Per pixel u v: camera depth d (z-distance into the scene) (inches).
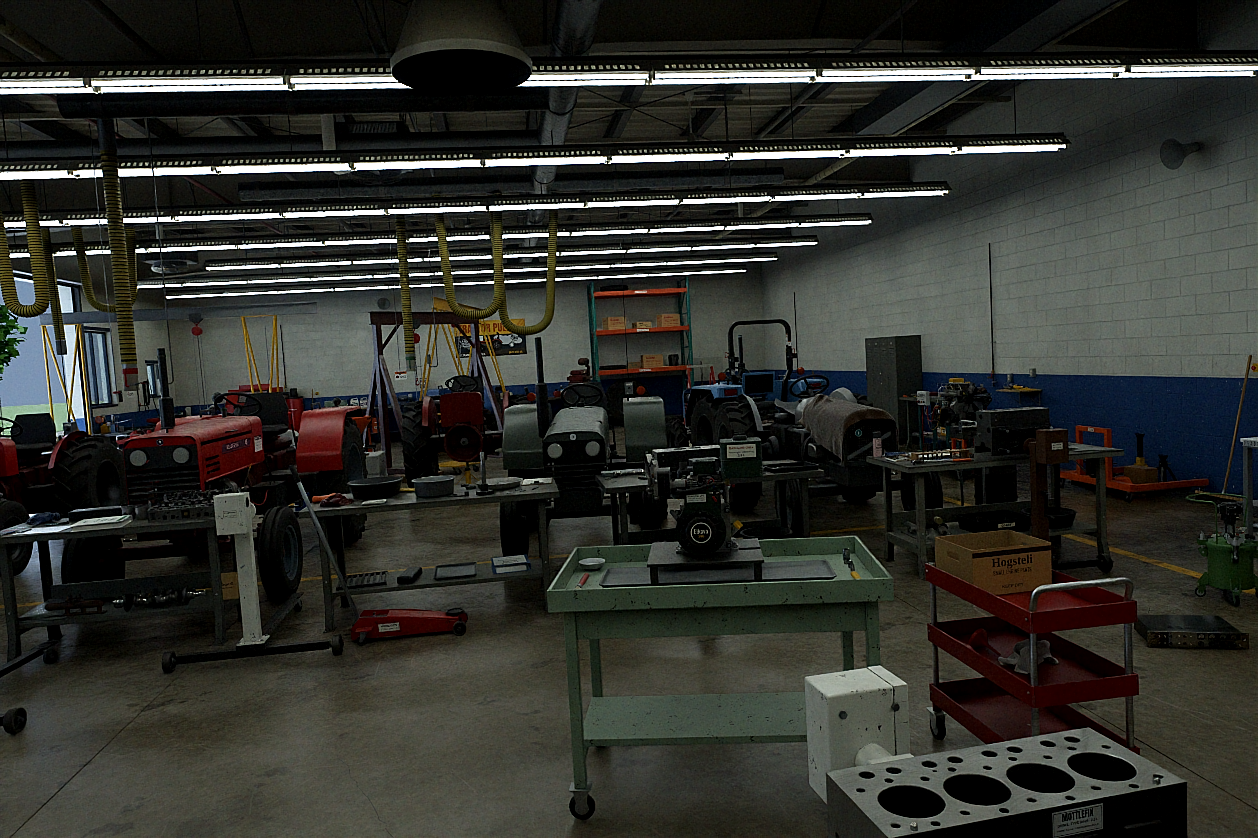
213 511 227.70
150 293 790.30
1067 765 50.96
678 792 135.92
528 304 876.19
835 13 313.94
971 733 150.18
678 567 143.74
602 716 140.71
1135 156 371.39
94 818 138.66
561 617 232.44
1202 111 335.05
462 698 179.74
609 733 134.18
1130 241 377.75
